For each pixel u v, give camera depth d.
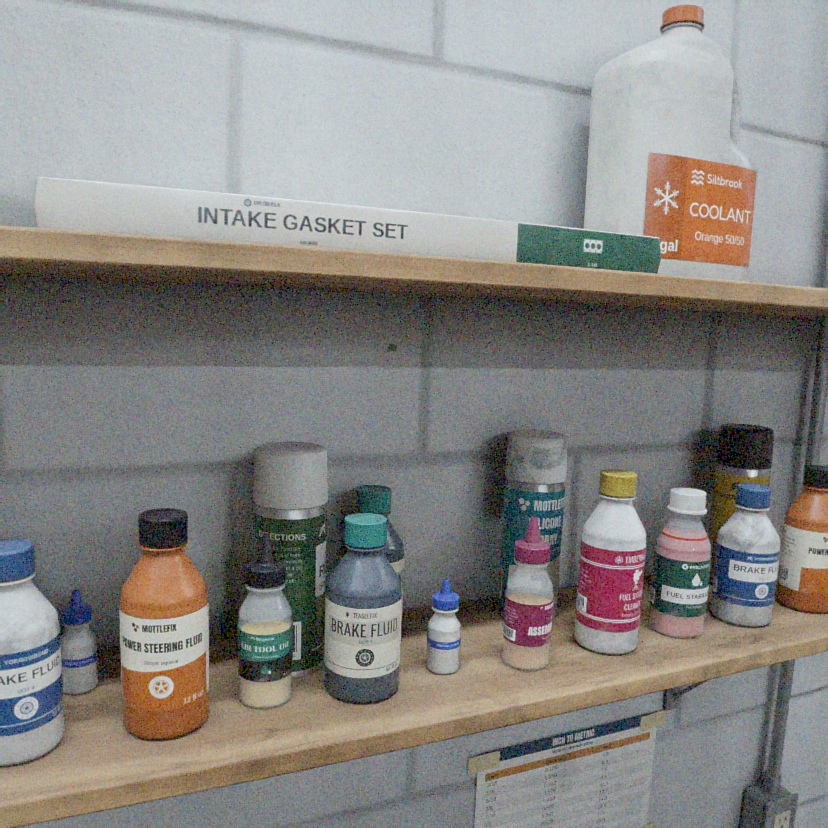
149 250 0.438
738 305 0.681
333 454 0.737
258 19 0.651
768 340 0.961
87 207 0.436
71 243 0.420
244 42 0.650
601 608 0.686
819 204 0.967
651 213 0.705
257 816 0.757
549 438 0.740
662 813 1.005
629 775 0.966
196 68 0.636
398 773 0.820
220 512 0.699
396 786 0.821
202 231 0.464
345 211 0.499
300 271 0.477
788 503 1.021
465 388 0.787
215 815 0.738
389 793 0.819
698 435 0.933
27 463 0.625
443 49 0.726
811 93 0.935
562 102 0.788
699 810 1.036
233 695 0.593
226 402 0.687
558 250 0.569
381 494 0.687
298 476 0.606
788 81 0.916
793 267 0.963
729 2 0.862
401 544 0.702
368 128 0.706
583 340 0.841
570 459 0.856
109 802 0.473
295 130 0.679
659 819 1.004
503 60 0.753
